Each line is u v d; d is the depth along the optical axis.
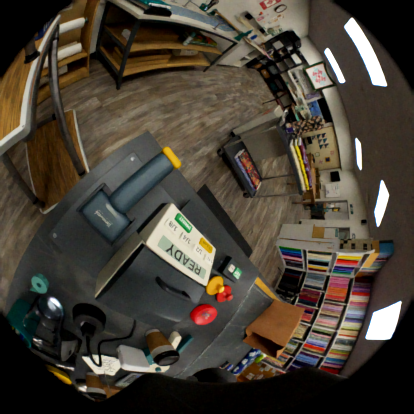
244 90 2.421
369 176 1.885
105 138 0.882
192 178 1.419
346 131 2.963
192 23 0.463
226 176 1.749
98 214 0.129
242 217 1.915
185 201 0.314
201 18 0.544
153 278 0.150
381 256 0.728
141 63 0.815
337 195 3.625
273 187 2.691
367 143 1.596
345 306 1.147
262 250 2.293
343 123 2.873
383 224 1.045
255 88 2.893
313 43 1.409
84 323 0.102
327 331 0.945
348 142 3.154
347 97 1.762
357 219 2.416
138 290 0.135
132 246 0.177
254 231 2.113
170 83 1.278
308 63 2.221
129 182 0.148
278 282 2.894
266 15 0.706
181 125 1.364
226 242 0.391
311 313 1.596
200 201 0.341
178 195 0.304
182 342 0.245
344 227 2.687
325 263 1.952
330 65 1.555
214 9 0.550
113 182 0.213
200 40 0.885
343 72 1.115
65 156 0.582
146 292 0.141
